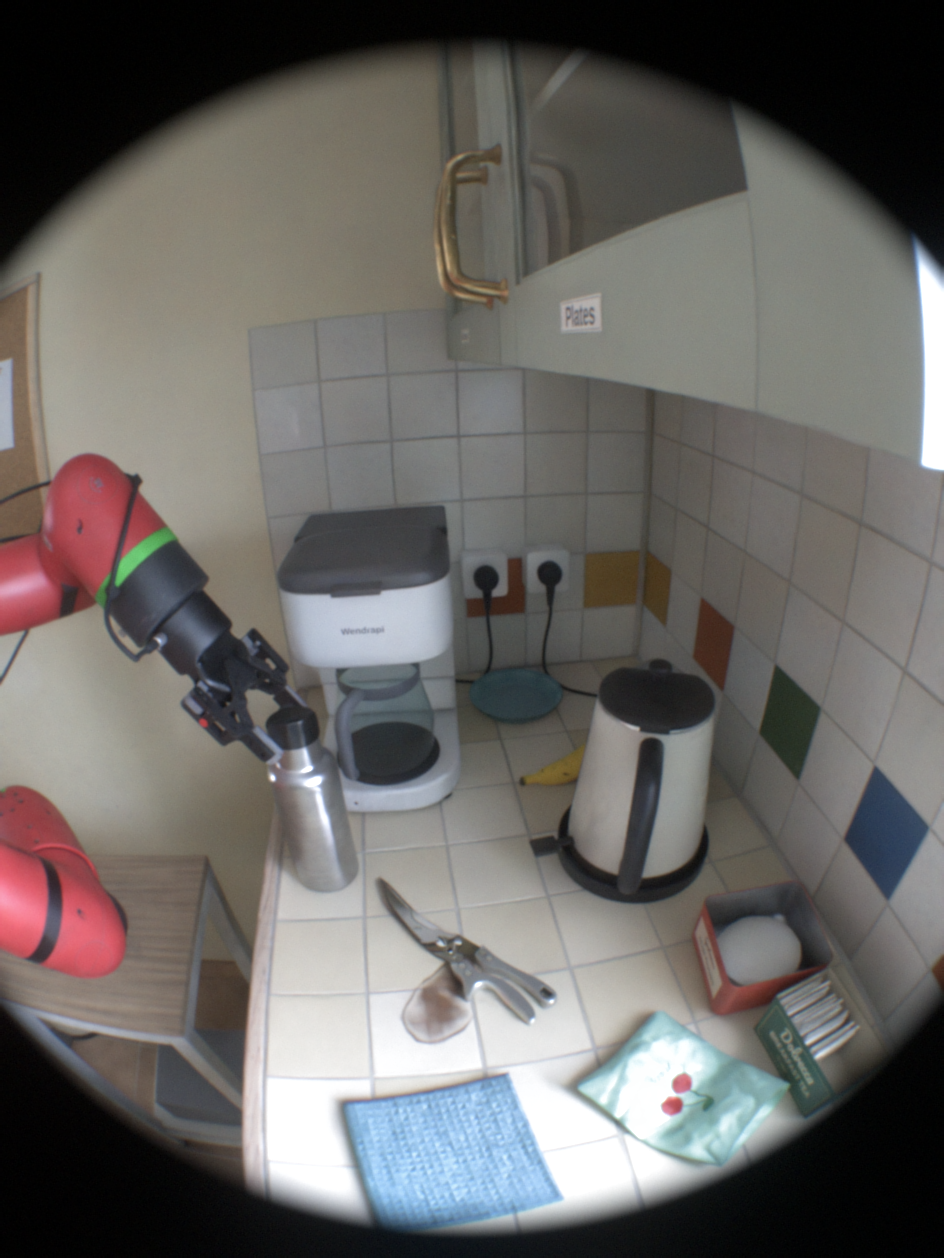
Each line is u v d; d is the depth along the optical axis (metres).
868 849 0.467
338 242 0.730
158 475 0.843
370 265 0.754
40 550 0.520
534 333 0.338
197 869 0.824
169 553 0.513
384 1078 0.425
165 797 1.108
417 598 0.622
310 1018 0.481
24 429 0.747
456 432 0.879
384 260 0.754
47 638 0.924
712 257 0.135
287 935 0.574
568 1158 0.340
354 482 0.891
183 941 0.696
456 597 0.996
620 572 1.015
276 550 0.919
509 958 0.550
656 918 0.579
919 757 0.402
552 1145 0.354
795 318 0.108
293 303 0.763
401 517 0.778
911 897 0.390
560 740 0.880
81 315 0.698
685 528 0.847
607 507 0.962
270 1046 0.446
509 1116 0.379
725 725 0.776
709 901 0.531
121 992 0.595
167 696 1.011
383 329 0.795
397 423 0.861
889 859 0.432
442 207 0.358
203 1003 1.302
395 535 0.704
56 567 0.512
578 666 1.071
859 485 0.460
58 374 0.732
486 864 0.670
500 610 1.017
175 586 0.507
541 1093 0.407
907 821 0.412
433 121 0.649
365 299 0.777
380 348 0.807
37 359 0.702
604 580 1.018
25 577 0.512
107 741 1.034
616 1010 0.482
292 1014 0.483
